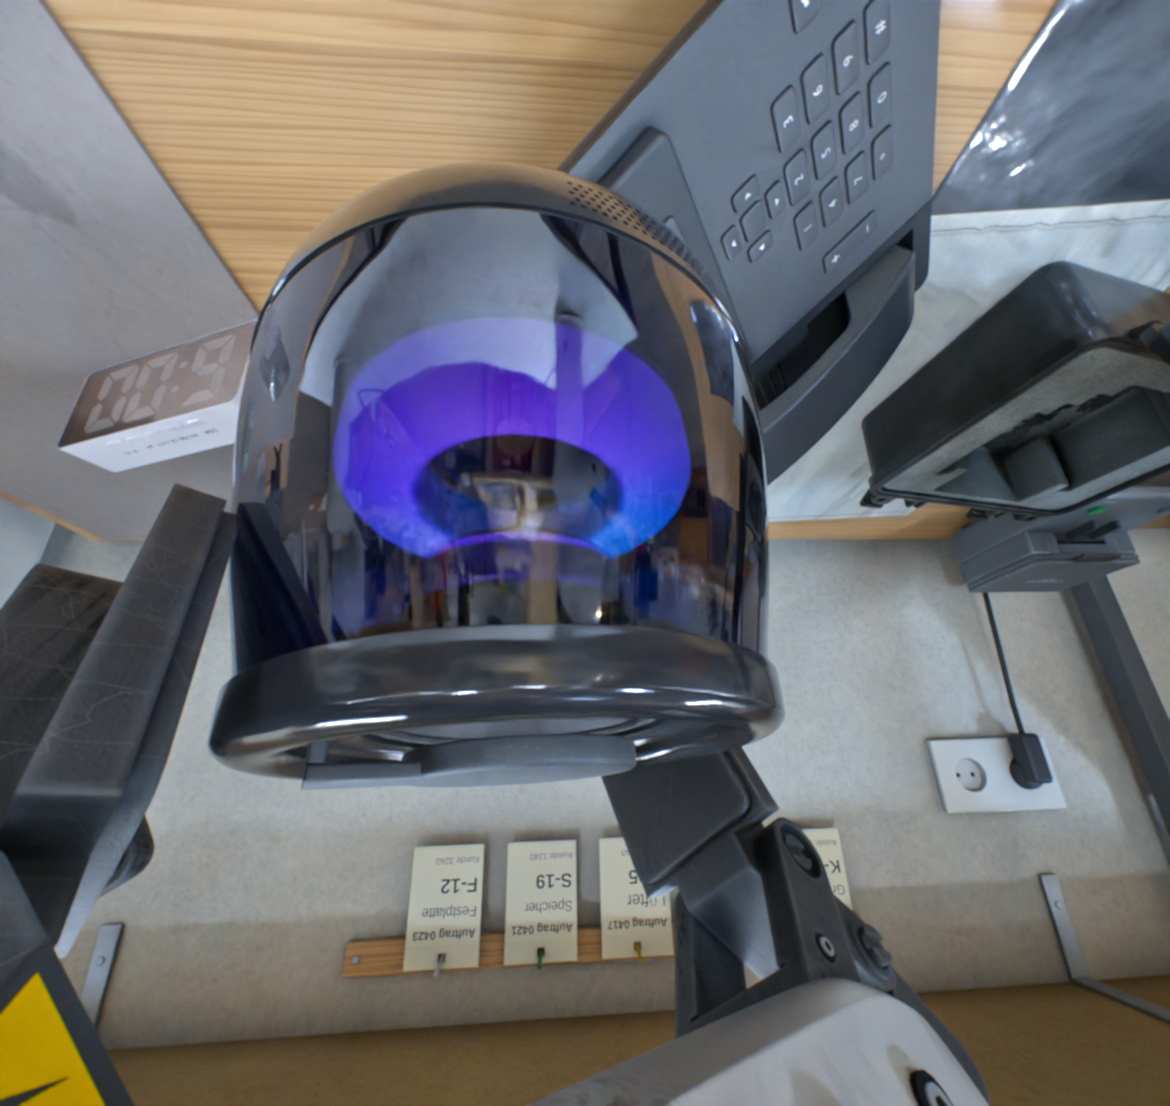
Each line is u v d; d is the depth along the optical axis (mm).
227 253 291
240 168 250
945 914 568
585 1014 514
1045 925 570
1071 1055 419
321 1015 500
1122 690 642
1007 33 212
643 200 185
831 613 696
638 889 539
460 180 63
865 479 550
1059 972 554
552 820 578
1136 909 582
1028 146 252
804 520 644
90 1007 488
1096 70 224
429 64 216
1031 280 313
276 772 68
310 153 245
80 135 233
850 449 496
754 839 92
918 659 679
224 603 647
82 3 195
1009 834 604
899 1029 59
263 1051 467
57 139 234
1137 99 235
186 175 252
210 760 579
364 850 555
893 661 675
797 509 613
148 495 531
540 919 523
